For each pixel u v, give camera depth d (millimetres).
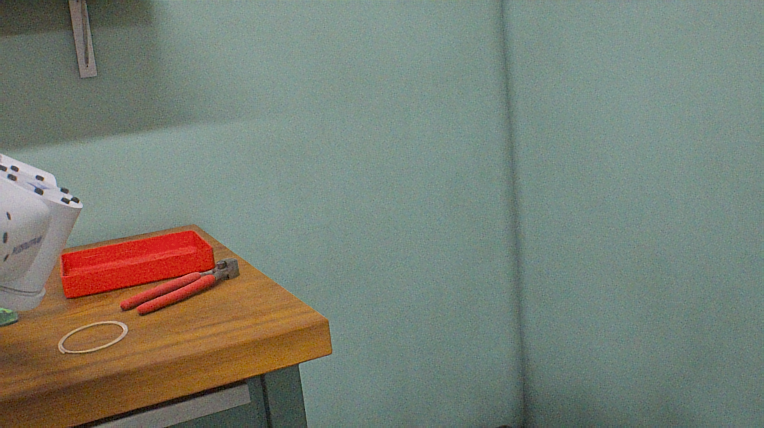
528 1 1585
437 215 1678
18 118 1235
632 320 1474
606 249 1508
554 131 1591
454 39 1629
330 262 1567
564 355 1702
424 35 1591
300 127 1488
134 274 998
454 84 1646
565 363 1704
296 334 787
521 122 1691
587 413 1660
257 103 1437
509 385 1862
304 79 1476
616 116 1412
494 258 1775
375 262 1619
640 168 1380
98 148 1308
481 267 1760
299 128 1487
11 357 769
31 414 667
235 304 884
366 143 1564
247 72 1418
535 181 1685
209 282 951
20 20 1213
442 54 1620
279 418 837
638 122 1363
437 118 1639
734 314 1237
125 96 1316
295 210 1510
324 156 1523
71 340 807
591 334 1600
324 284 1568
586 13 1431
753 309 1199
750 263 1190
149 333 808
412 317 1688
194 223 1414
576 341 1652
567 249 1624
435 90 1625
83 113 1286
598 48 1421
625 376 1521
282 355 783
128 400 710
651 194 1367
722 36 1158
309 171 1512
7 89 1220
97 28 1275
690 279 1315
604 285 1533
